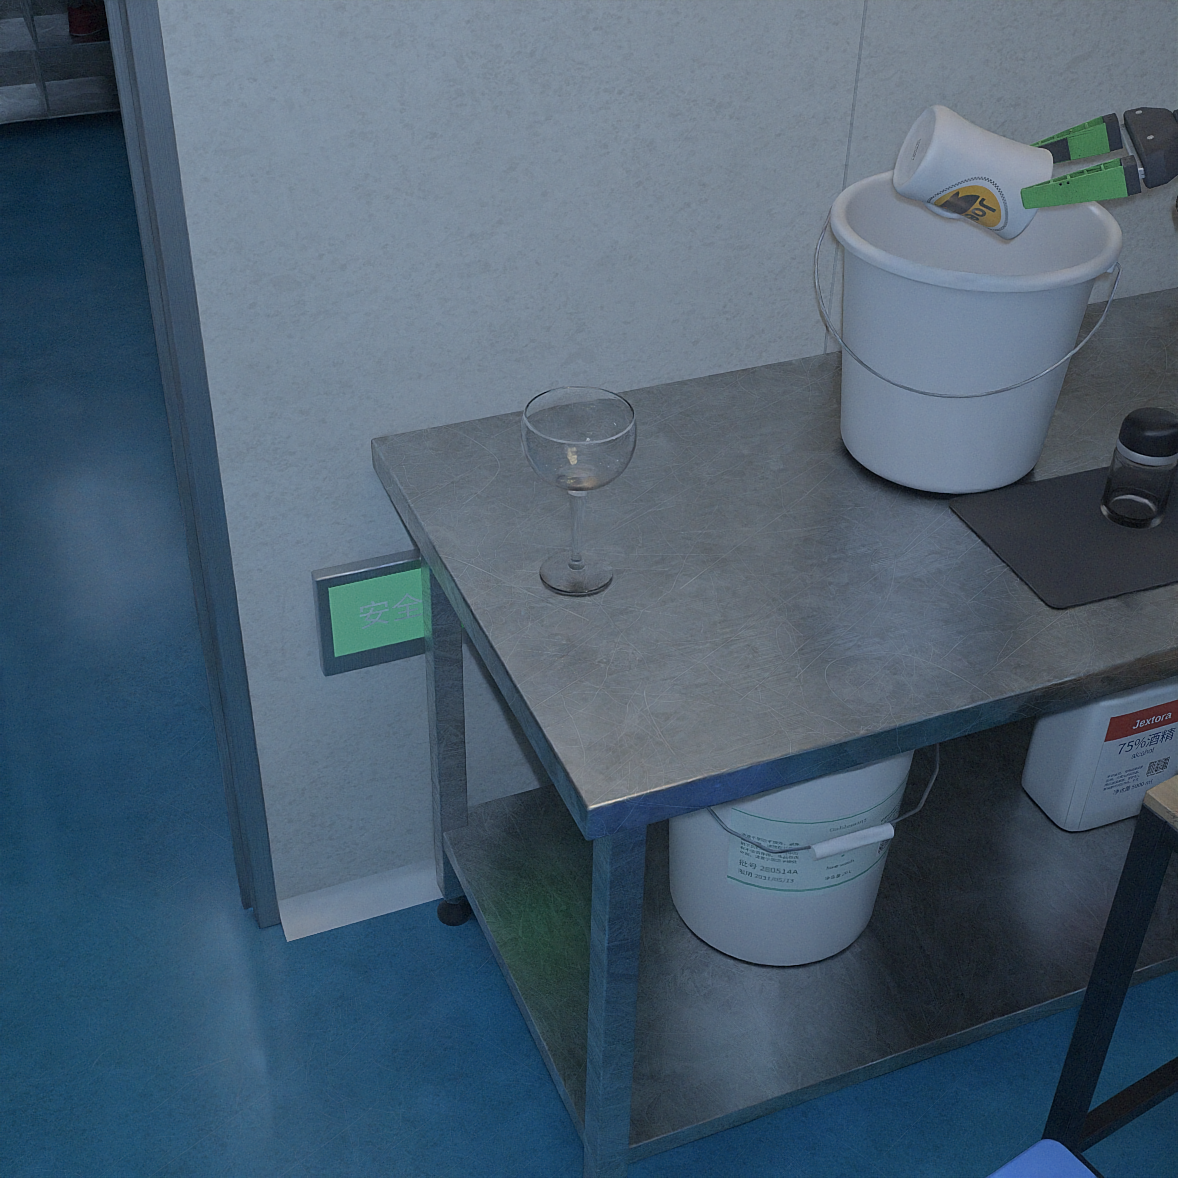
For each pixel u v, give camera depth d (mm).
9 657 2713
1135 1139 1999
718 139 1834
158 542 2991
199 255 1675
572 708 1482
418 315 1812
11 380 3466
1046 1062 2090
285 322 1754
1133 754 2115
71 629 2777
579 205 1813
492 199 1767
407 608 2006
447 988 2168
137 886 2304
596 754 1432
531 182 1774
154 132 1582
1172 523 1742
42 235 4059
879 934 2022
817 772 1466
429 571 1901
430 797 2236
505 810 2186
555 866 2104
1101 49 1969
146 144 1587
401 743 2160
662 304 1930
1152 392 1979
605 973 1577
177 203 1630
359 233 1730
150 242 1687
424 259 1776
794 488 1789
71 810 2425
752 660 1543
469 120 1706
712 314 1966
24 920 2249
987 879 2101
